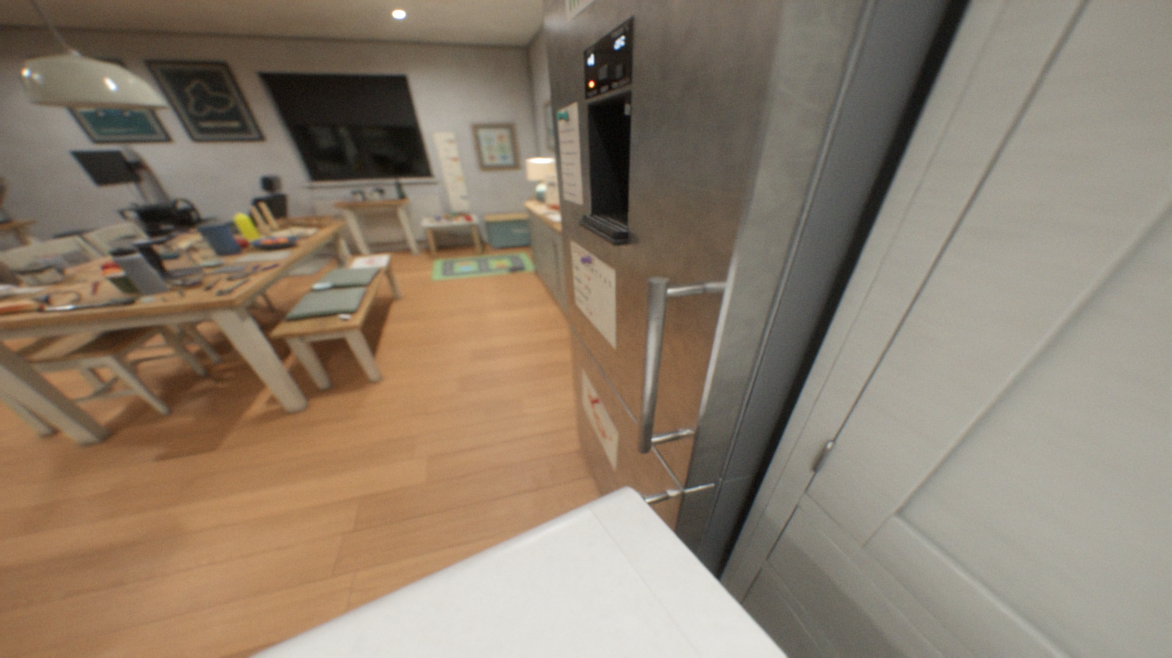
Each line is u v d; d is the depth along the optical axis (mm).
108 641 959
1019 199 241
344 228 4230
